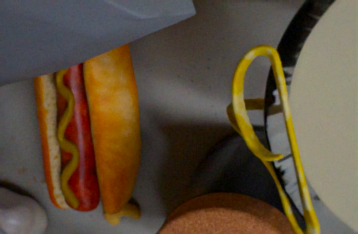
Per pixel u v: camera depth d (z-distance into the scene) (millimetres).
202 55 357
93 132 341
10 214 377
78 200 355
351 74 172
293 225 183
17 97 403
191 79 363
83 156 348
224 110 362
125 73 344
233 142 335
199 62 358
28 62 144
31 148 410
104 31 125
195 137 372
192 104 367
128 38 149
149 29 143
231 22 346
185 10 135
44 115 349
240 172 286
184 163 379
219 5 346
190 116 369
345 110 175
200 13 350
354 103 174
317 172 183
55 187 361
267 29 341
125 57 345
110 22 120
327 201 184
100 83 333
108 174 345
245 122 178
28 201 396
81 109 344
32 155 412
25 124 407
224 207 248
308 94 177
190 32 355
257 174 285
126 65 345
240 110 178
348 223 184
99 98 335
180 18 141
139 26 131
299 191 176
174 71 365
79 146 347
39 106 350
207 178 289
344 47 171
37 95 349
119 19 119
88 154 350
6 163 420
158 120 377
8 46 133
